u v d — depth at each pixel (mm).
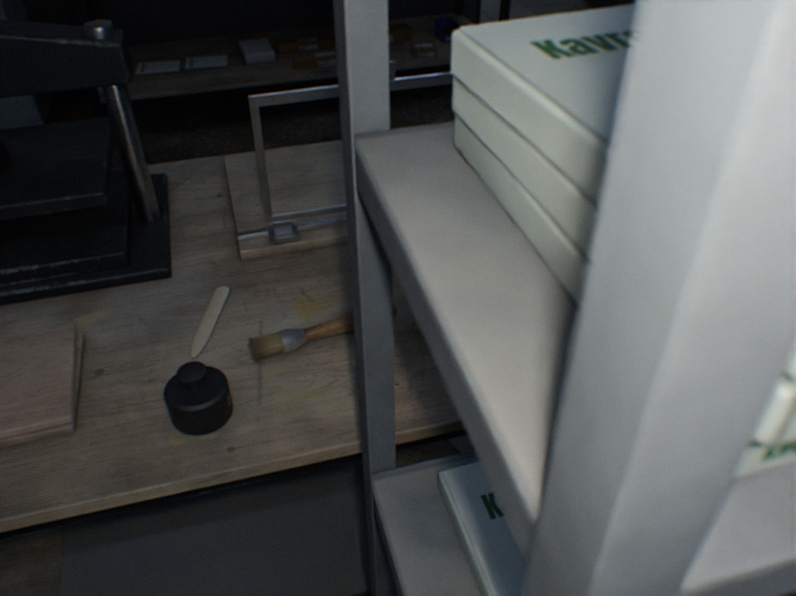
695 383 160
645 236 151
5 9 3198
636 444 170
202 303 1071
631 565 210
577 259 347
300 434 872
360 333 600
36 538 1503
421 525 715
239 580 1400
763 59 110
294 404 911
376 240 578
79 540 1472
